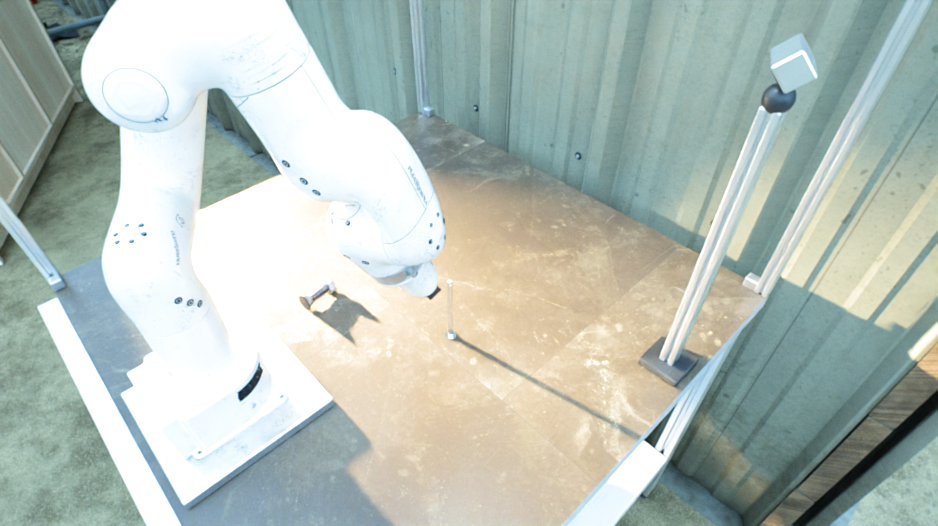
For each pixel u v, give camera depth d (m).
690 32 0.823
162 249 0.520
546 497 0.628
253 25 0.386
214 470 0.641
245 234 0.977
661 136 0.951
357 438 0.686
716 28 0.797
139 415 0.696
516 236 0.959
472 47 1.189
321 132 0.453
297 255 0.934
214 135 2.692
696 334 0.795
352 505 0.626
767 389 1.067
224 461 0.649
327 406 0.710
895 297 0.802
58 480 1.430
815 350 0.942
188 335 0.575
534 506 0.621
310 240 0.962
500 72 1.149
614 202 1.115
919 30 0.630
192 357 0.596
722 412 1.185
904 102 0.672
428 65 1.323
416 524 0.609
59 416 1.569
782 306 0.944
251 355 0.668
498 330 0.807
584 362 0.763
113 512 1.367
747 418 1.145
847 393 0.941
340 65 1.582
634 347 0.780
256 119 0.437
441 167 1.118
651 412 0.704
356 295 0.864
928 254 0.741
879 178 0.739
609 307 0.835
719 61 0.818
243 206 1.037
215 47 0.387
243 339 0.686
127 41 0.379
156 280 0.515
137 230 0.517
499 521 0.610
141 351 0.791
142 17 0.384
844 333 0.885
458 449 0.673
